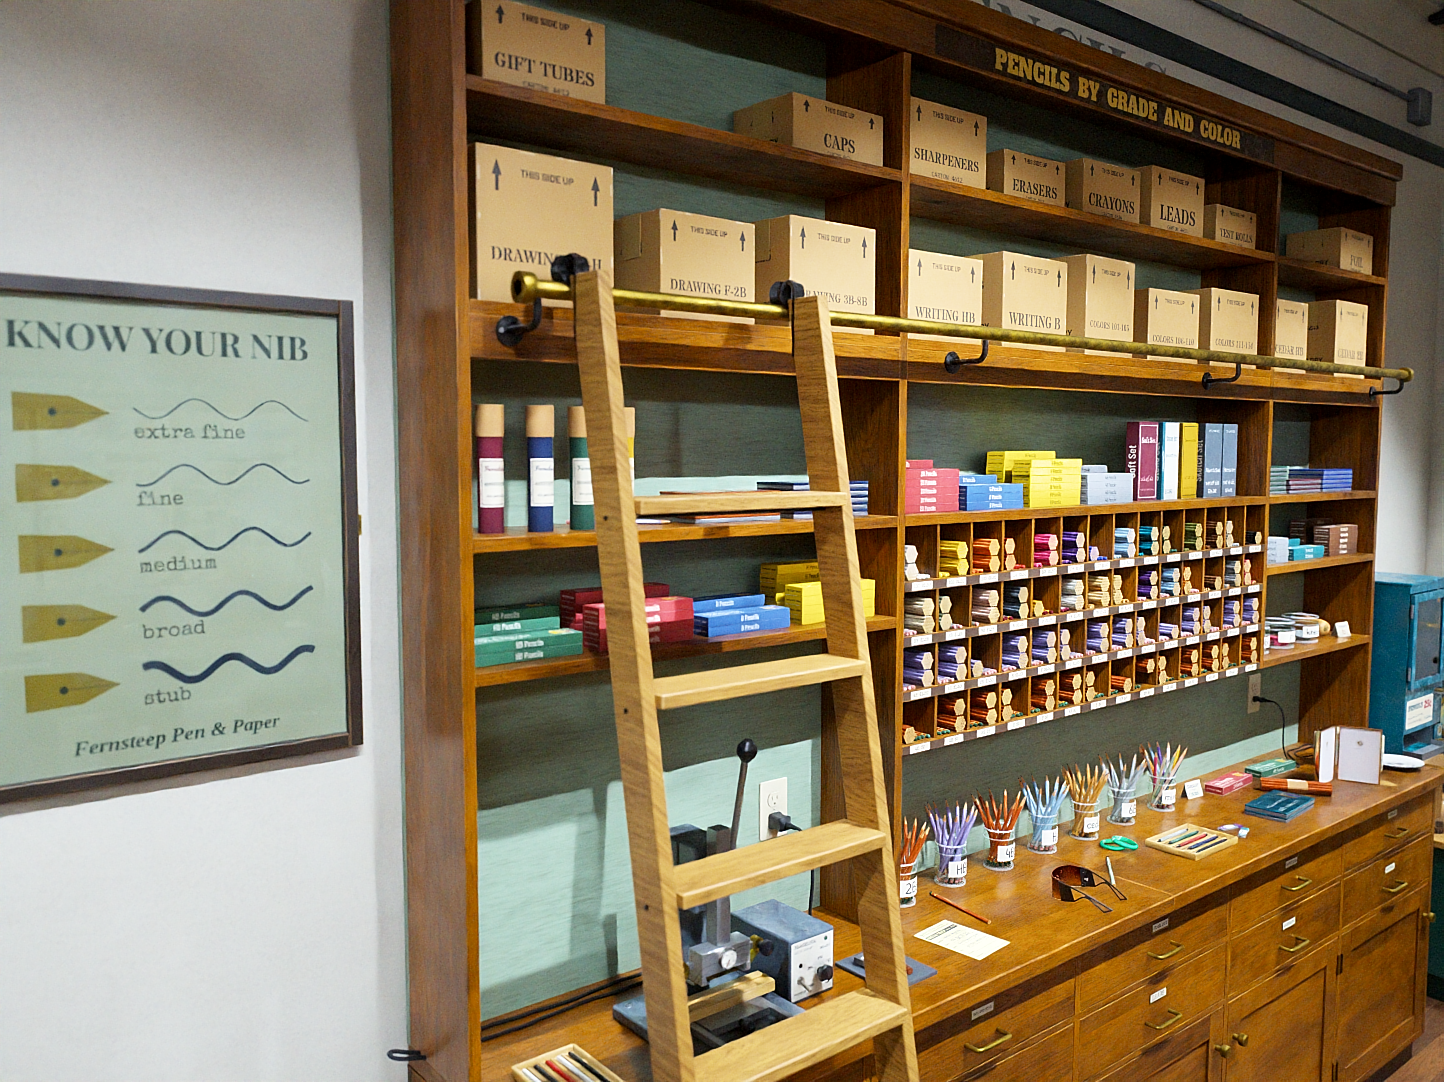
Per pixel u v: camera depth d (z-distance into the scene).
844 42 2.200
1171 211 2.728
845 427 2.246
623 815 2.045
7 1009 1.489
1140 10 2.955
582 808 1.990
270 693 1.667
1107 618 2.631
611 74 1.938
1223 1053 2.618
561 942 1.979
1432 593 3.544
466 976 1.644
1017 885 2.481
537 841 1.937
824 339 1.763
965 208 2.338
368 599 1.760
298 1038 1.732
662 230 1.808
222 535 1.612
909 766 2.520
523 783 1.913
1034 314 2.421
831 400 1.757
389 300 1.752
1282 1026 2.872
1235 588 2.969
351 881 1.770
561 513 1.928
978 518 2.299
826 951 1.985
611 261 1.758
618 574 1.508
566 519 1.935
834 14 1.958
